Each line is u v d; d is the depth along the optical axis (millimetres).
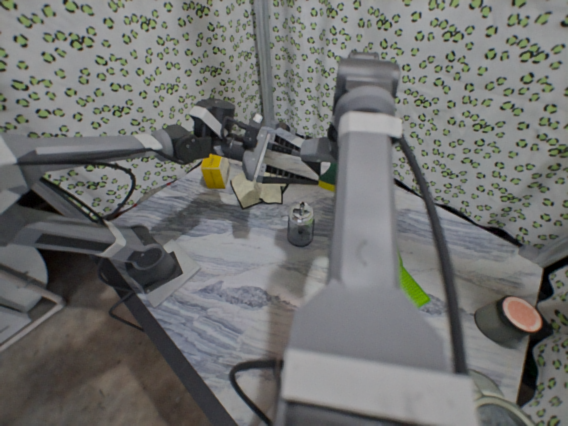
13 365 1185
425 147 705
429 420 108
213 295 593
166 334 542
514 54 469
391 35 580
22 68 453
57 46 481
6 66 436
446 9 506
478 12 480
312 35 727
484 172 646
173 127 453
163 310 571
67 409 1082
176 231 709
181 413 1074
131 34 554
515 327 467
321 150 397
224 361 508
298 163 896
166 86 674
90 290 1416
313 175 856
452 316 129
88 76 537
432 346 125
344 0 606
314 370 121
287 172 512
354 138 198
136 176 750
